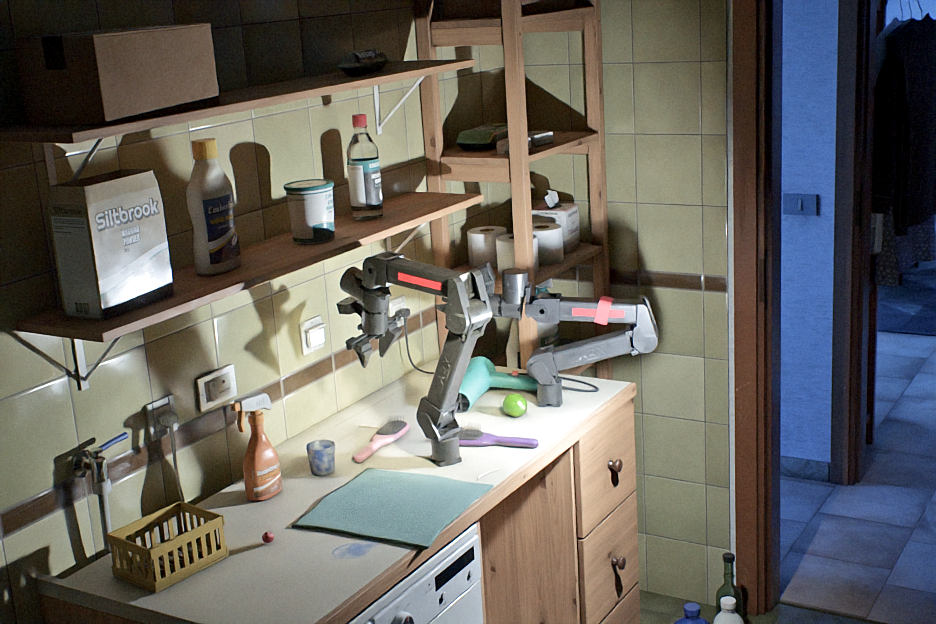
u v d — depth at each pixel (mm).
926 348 6098
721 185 3462
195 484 2675
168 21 2494
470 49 3486
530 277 3260
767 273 3499
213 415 2705
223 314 2706
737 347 3558
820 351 4543
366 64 2801
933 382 5627
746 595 3755
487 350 3715
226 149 2669
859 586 3893
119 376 2461
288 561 2311
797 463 4695
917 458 4819
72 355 2355
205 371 2671
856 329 4452
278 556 2334
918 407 5340
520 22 3099
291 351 2916
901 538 4186
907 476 4664
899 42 4344
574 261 3489
